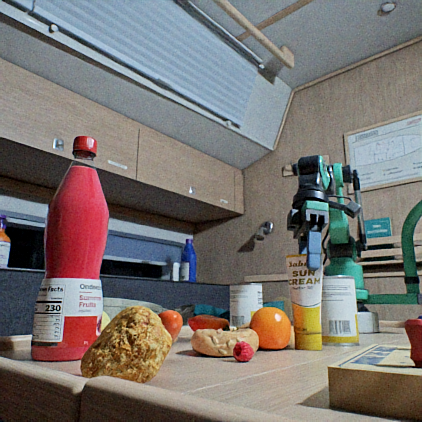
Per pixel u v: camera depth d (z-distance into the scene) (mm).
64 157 1316
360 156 1730
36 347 409
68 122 1345
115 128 1506
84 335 418
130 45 1337
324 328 582
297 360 420
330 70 1891
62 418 207
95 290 442
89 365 276
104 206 472
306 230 574
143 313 298
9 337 508
